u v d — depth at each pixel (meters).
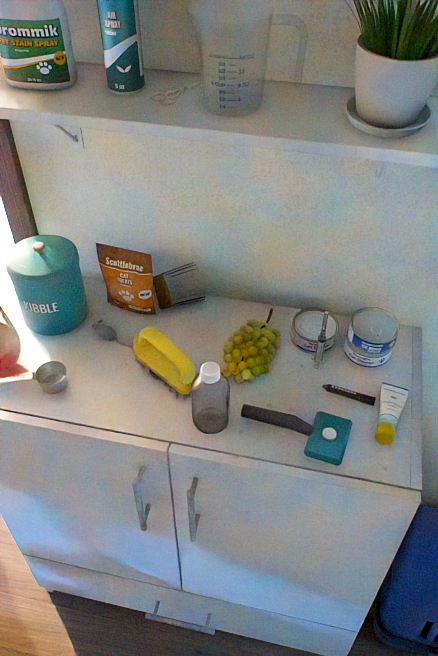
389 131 0.805
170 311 1.224
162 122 0.850
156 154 1.080
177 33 0.923
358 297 1.206
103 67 0.972
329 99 0.893
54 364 1.100
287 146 0.826
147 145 1.071
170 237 1.206
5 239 2.778
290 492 1.005
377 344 1.067
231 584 1.327
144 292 1.171
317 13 0.860
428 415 1.405
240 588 1.332
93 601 1.681
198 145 1.049
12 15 0.843
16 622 1.645
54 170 1.155
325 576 1.195
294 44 0.896
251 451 1.000
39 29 0.852
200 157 1.064
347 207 1.068
